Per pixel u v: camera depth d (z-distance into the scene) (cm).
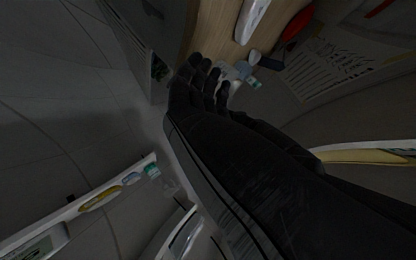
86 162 35.4
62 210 22.6
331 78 39.1
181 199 45.9
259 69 56.8
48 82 45.4
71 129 38.8
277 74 51.1
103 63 60.1
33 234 22.4
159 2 15.9
